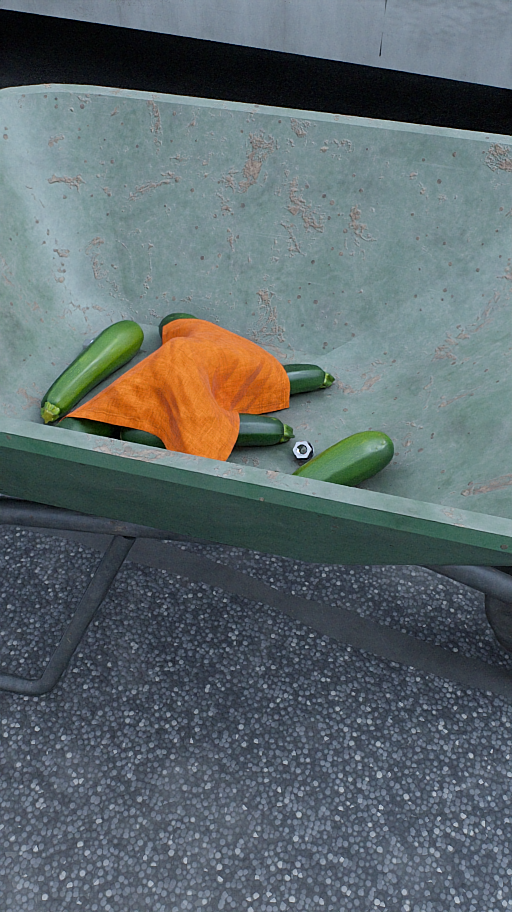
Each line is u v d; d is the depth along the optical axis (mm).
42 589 1133
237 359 829
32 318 954
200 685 1025
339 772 943
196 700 1009
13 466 621
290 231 951
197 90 2743
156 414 793
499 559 526
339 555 641
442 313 929
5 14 3436
